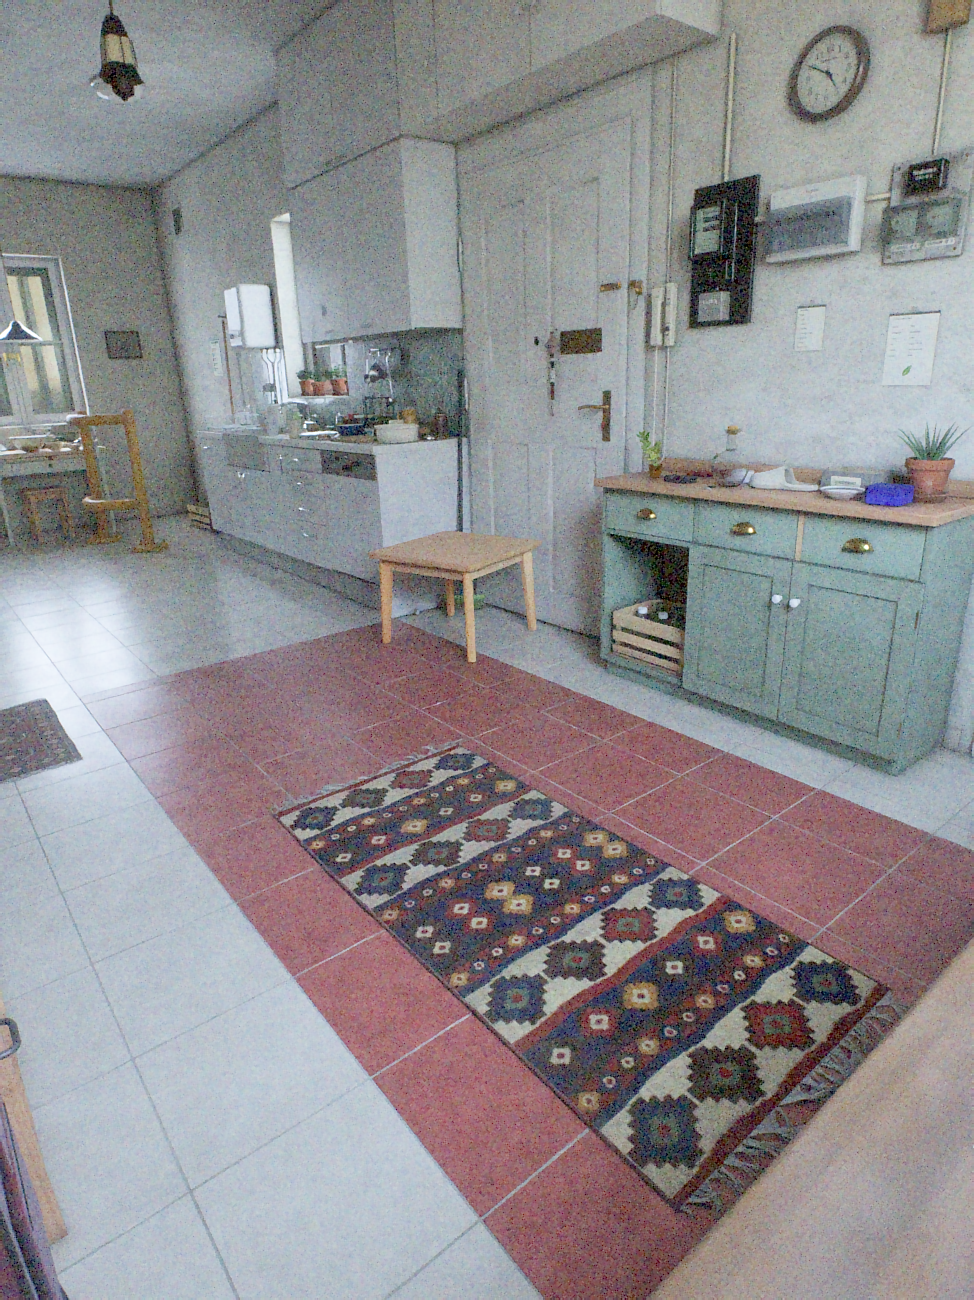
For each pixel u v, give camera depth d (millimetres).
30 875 2013
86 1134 1299
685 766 2460
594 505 3478
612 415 3261
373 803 2299
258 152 5211
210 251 6212
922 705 2323
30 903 1901
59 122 5063
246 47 4063
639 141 2864
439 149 3609
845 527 2265
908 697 2237
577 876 1932
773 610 2501
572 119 3080
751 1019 1484
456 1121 1305
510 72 2877
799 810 2192
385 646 3668
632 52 2655
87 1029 1517
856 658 2322
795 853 1998
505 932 1745
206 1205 1179
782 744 2580
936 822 2108
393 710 2955
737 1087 1343
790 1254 292
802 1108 1304
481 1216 1153
